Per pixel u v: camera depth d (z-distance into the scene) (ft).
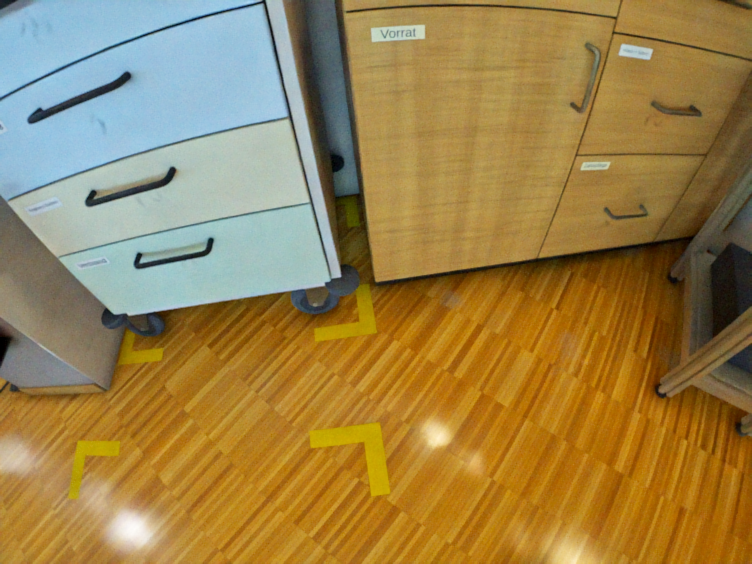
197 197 1.745
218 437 2.451
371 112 1.695
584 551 1.781
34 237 2.046
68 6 0.867
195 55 1.178
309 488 2.213
